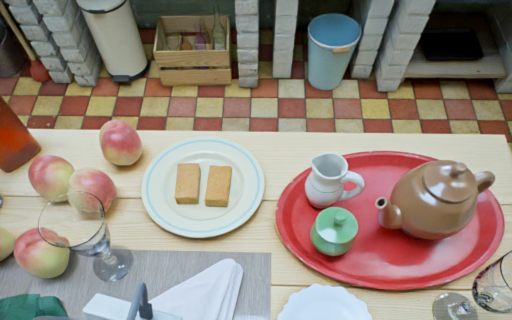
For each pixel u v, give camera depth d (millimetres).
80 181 547
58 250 530
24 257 508
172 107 1791
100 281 566
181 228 577
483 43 1787
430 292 549
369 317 523
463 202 492
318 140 673
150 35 2014
